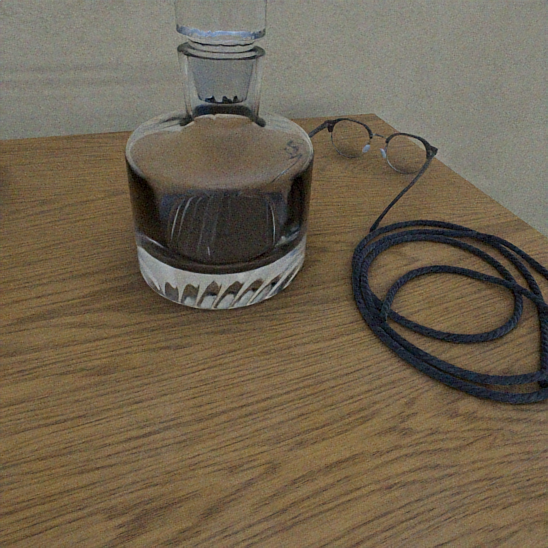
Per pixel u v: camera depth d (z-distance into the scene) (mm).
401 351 288
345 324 311
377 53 706
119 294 317
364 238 394
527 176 1006
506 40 799
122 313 302
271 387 263
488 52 795
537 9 794
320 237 399
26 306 301
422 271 363
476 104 842
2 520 195
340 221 424
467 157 899
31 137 563
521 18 789
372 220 431
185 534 196
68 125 574
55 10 512
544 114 932
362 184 492
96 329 289
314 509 209
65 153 495
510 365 293
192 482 215
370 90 733
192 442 231
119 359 271
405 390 269
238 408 250
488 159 927
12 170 454
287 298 329
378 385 271
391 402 262
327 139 594
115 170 472
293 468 224
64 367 263
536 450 244
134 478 214
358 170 522
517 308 333
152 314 304
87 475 213
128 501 205
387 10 678
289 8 618
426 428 249
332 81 697
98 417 238
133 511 202
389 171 526
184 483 214
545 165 1014
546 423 258
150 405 247
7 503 201
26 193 419
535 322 329
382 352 293
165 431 235
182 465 221
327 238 398
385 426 248
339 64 688
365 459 231
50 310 299
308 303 326
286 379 269
